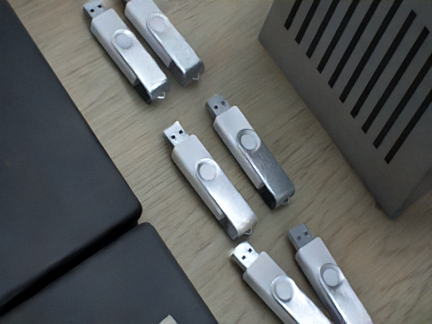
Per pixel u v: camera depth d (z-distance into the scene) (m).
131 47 0.589
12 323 0.350
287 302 0.539
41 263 0.364
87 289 0.365
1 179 0.375
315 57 0.597
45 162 0.385
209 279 0.544
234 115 0.589
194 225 0.557
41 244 0.368
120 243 0.379
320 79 0.601
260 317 0.543
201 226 0.559
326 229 0.583
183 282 0.379
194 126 0.589
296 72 0.617
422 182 0.569
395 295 0.576
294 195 0.588
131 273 0.374
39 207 0.375
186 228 0.555
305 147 0.607
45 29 0.590
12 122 0.389
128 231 0.384
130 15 0.605
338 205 0.594
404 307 0.574
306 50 0.601
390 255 0.588
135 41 0.591
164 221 0.553
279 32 0.615
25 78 0.400
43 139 0.389
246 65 0.623
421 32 0.518
